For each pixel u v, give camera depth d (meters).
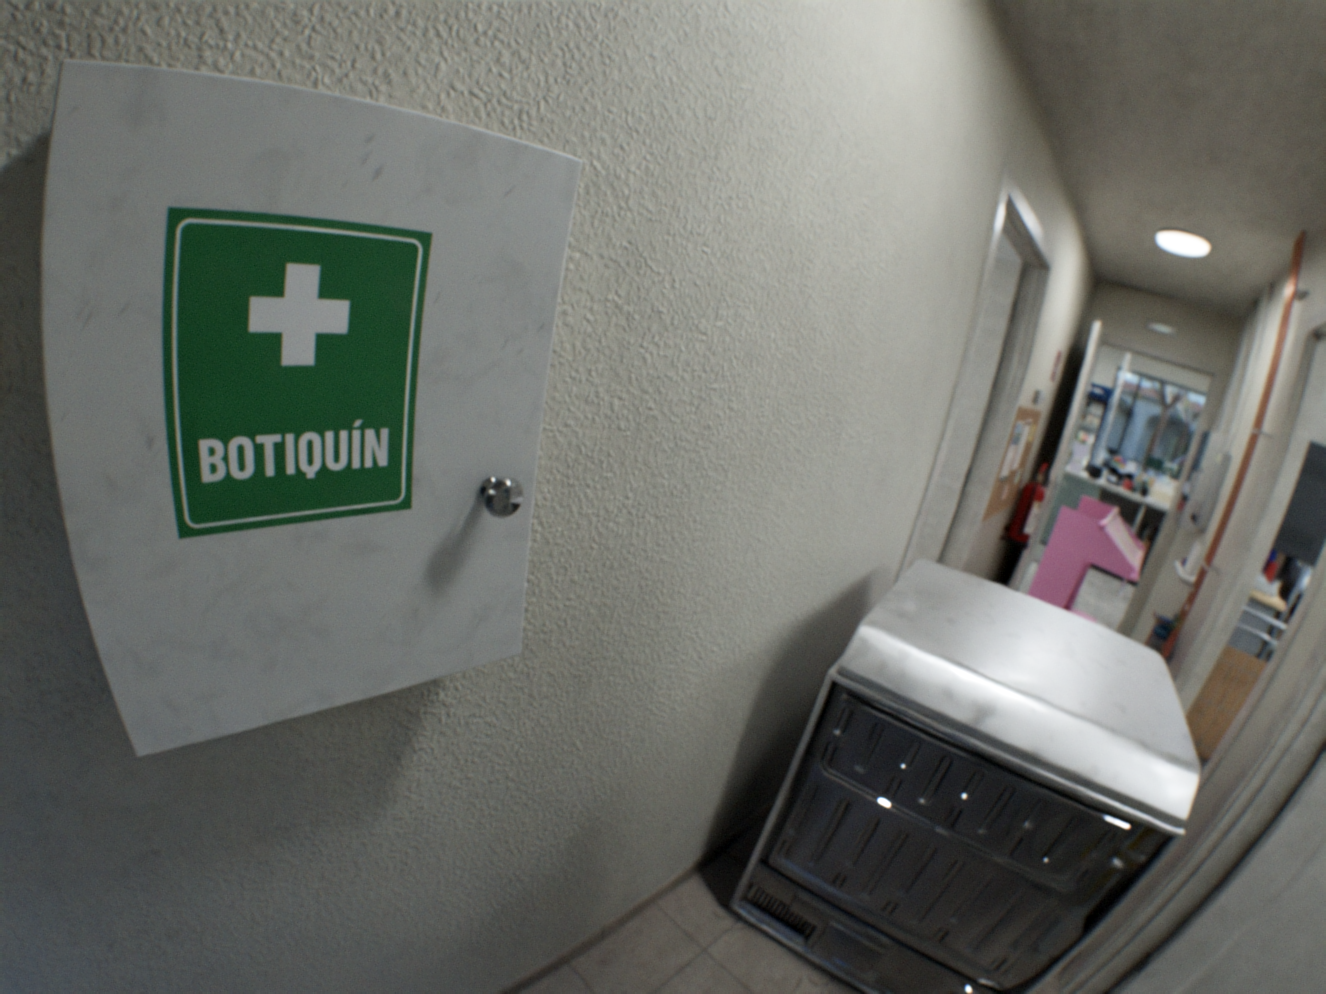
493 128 0.421
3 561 0.251
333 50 0.305
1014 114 1.247
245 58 0.265
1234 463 2.024
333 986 0.615
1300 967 0.592
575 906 1.038
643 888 1.250
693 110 0.556
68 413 0.214
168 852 0.397
